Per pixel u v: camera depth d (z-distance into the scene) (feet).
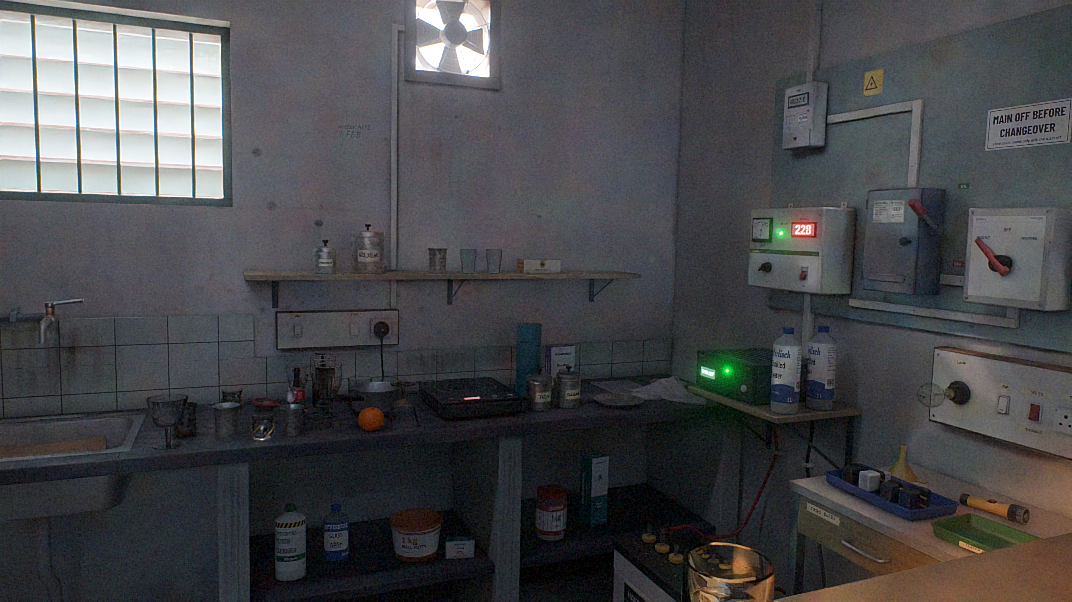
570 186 9.434
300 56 8.002
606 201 9.661
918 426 6.586
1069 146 5.307
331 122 8.194
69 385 7.389
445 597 9.271
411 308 8.753
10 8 7.157
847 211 7.066
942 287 6.272
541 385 7.890
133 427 6.930
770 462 8.413
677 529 7.933
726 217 9.100
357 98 8.282
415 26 8.419
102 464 5.983
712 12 9.307
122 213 7.468
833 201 7.394
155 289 7.651
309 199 8.177
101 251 7.425
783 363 6.825
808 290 7.152
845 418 7.371
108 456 6.092
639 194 9.850
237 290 7.968
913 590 2.001
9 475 5.733
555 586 9.647
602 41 9.424
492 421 7.509
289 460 8.352
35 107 7.349
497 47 8.829
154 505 7.837
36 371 7.265
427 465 9.014
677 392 8.797
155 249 7.617
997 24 5.791
